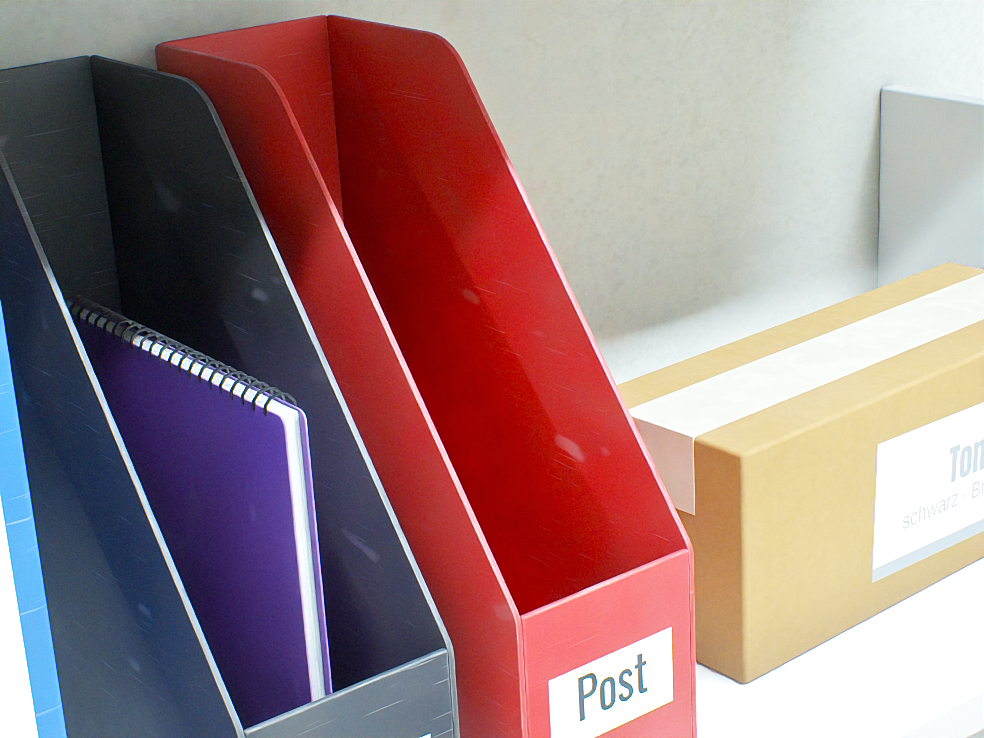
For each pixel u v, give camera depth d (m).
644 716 0.791
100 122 0.841
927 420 0.942
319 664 0.727
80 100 0.834
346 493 0.746
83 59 0.830
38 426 0.741
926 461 0.949
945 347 0.971
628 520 0.811
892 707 0.870
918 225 1.201
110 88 0.824
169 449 0.770
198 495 0.759
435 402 0.912
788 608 0.902
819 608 0.919
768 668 0.903
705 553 0.891
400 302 0.914
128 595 0.711
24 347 0.732
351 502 0.745
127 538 0.697
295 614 0.716
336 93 0.913
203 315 0.807
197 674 0.677
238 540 0.740
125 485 0.686
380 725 0.702
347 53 0.896
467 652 0.767
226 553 0.751
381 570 0.739
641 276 1.109
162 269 0.828
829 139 1.180
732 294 1.160
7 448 0.551
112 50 0.867
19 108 0.818
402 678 0.703
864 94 1.190
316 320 0.797
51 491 0.748
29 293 0.713
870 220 1.223
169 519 0.788
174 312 0.829
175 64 0.841
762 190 1.154
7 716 0.573
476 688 0.769
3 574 0.560
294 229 0.793
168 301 0.831
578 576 0.852
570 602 0.748
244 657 0.763
